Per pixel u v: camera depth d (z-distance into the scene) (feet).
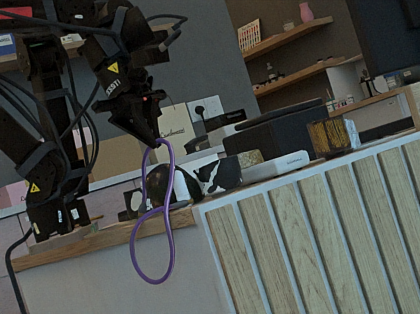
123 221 6.603
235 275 4.749
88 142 12.111
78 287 5.936
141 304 5.426
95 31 5.169
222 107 14.073
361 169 5.340
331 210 5.165
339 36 20.634
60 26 5.058
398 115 17.262
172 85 13.667
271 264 4.881
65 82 12.747
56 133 5.481
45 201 5.255
